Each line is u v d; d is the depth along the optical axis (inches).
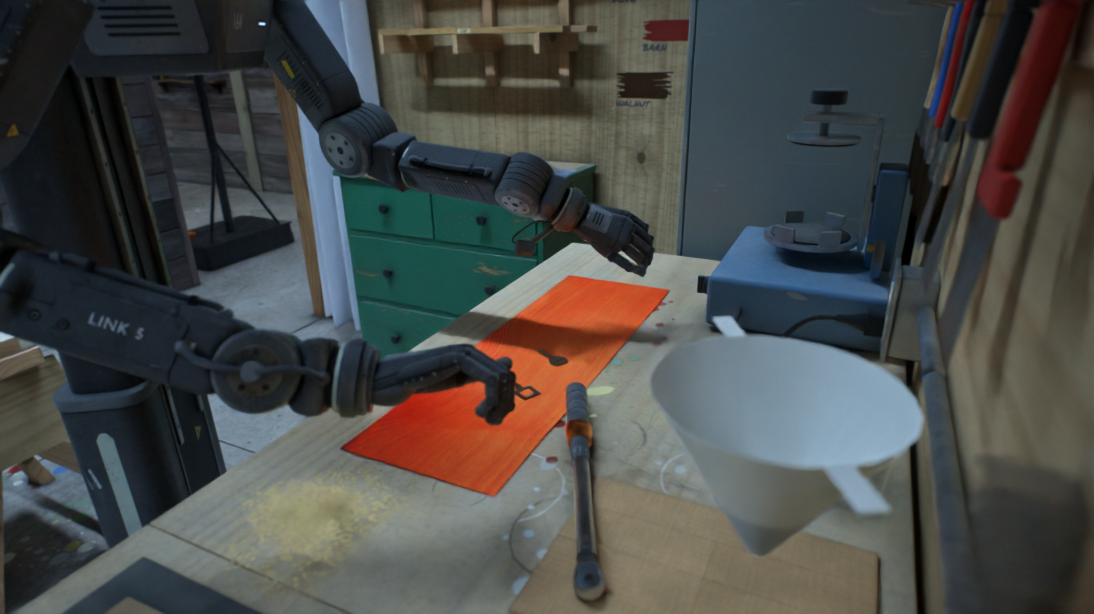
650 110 87.06
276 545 22.12
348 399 20.34
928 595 20.06
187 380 19.64
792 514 12.44
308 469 26.04
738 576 20.35
